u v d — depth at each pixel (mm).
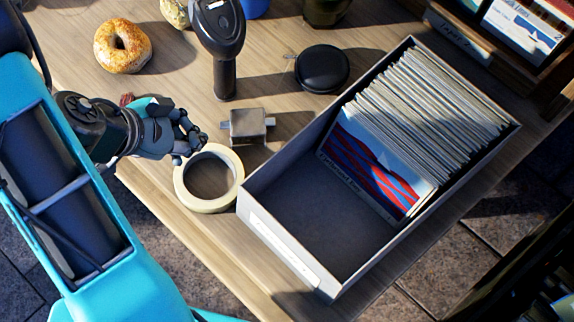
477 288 1338
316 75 1062
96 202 602
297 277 1024
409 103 952
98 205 603
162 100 884
